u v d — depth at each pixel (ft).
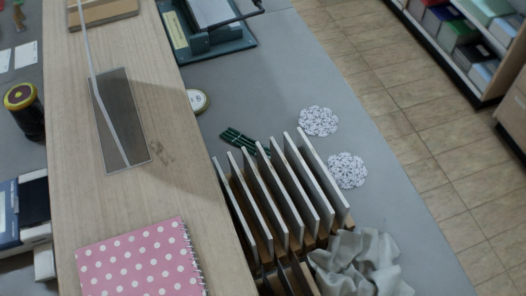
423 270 2.768
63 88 2.316
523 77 5.809
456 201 6.250
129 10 2.630
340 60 8.154
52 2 2.836
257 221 2.628
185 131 2.080
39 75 4.133
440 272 2.748
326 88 3.776
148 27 2.573
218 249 1.720
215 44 4.125
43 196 3.058
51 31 2.635
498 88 6.722
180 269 1.639
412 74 7.848
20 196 3.101
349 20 8.863
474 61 6.987
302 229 2.508
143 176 1.945
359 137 3.444
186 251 1.681
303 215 2.761
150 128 2.105
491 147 6.777
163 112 2.160
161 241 1.712
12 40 4.520
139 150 2.031
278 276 2.581
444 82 7.692
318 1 9.307
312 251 2.873
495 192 6.281
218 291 1.619
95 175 1.964
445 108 7.324
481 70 6.858
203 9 4.281
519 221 5.958
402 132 7.072
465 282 2.689
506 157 6.640
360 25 8.751
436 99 7.462
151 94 2.239
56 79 2.363
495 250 5.735
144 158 2.003
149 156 2.007
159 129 2.098
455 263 2.773
